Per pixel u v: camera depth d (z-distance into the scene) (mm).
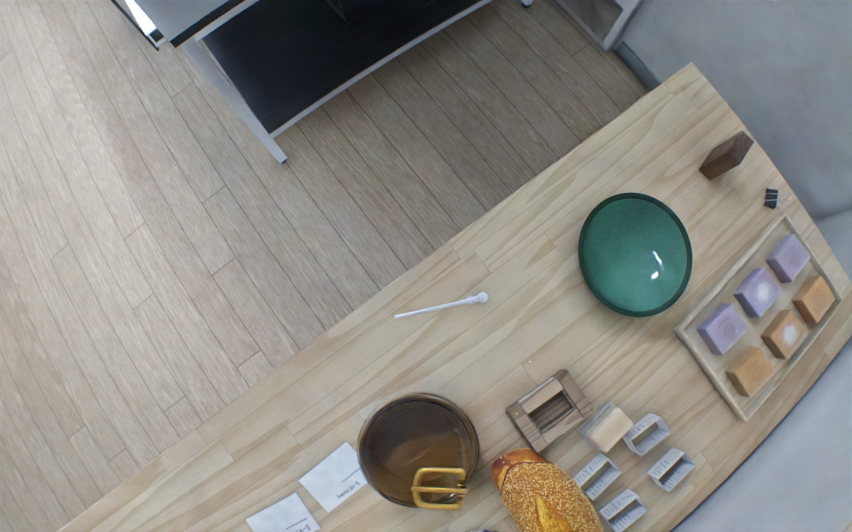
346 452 623
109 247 1450
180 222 1463
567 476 587
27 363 1390
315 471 619
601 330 650
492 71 1540
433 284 658
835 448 501
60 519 1313
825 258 666
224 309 1425
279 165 1490
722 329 617
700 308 634
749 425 629
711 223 672
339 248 1453
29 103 1531
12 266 1439
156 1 637
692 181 682
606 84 1538
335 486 616
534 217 671
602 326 650
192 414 1378
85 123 1515
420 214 1469
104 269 1440
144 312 1421
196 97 1525
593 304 655
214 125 1510
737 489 592
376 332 648
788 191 682
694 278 660
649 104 699
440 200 1475
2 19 1597
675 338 648
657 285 635
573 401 608
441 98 1524
